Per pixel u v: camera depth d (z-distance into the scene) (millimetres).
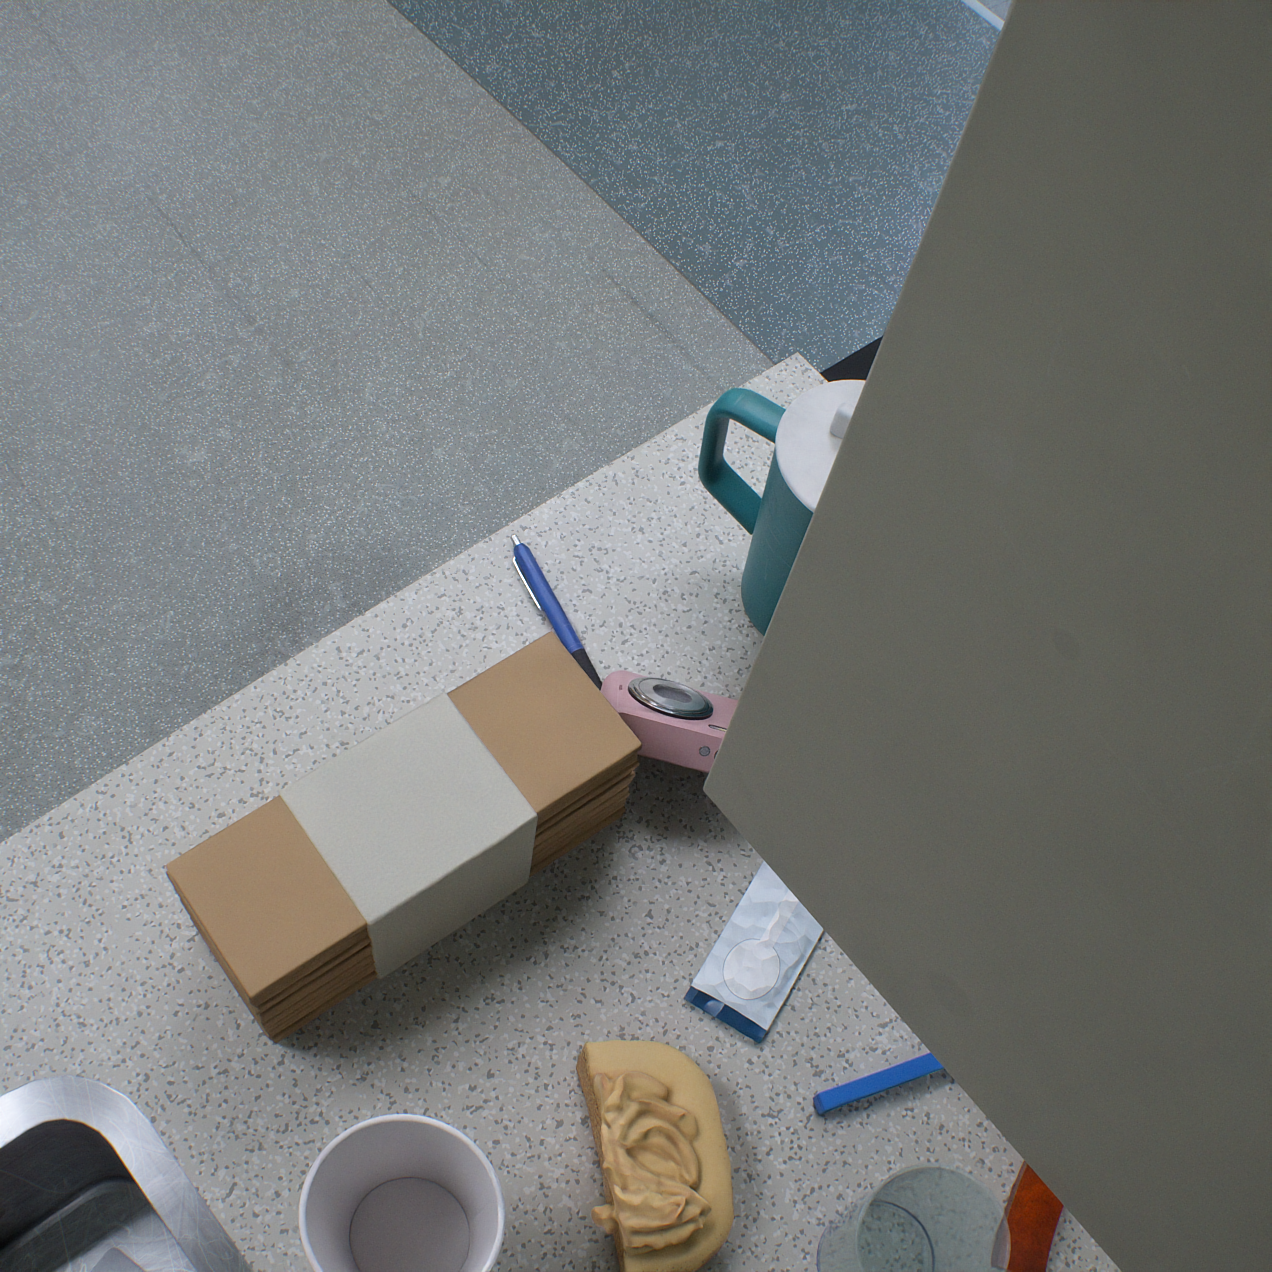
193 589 1879
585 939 786
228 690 1819
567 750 728
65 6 2398
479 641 863
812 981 789
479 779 715
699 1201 682
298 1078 733
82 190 2188
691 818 826
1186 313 149
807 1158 743
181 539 1912
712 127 2400
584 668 852
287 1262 689
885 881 284
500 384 2090
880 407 203
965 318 178
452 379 2084
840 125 2441
